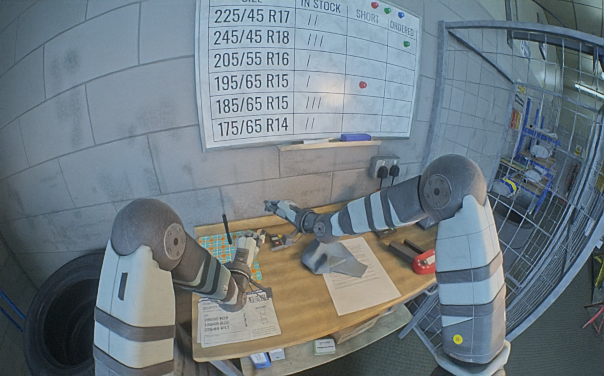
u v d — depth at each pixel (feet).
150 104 1.625
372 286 1.864
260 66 1.828
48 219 1.434
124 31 1.144
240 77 1.816
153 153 1.851
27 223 1.209
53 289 1.052
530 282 2.738
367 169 2.937
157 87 1.580
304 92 2.104
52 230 1.511
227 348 1.255
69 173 1.447
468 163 0.602
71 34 0.805
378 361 3.198
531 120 5.345
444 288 0.609
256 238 1.761
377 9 1.835
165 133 1.818
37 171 1.159
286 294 1.798
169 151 1.915
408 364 3.002
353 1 1.724
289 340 1.376
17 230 1.086
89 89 1.231
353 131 2.527
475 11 2.178
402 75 2.373
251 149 2.243
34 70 0.671
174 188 2.109
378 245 2.415
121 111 1.515
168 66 1.530
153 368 0.360
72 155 1.398
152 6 1.143
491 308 0.423
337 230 1.360
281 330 1.456
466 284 0.524
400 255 2.180
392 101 2.511
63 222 1.584
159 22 1.268
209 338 1.301
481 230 0.516
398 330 3.825
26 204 1.144
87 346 1.329
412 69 2.375
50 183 1.327
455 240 0.590
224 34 1.553
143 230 0.510
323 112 2.283
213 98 1.819
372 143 2.442
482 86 3.099
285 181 2.572
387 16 1.910
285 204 1.773
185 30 1.420
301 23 1.725
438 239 0.661
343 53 2.017
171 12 1.264
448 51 2.450
